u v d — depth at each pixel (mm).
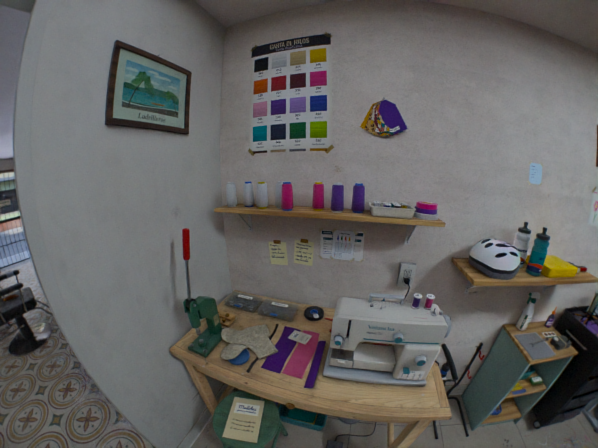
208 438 774
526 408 543
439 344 501
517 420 557
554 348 486
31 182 254
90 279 432
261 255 1112
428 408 441
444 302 882
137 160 582
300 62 814
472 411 749
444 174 764
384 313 574
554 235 618
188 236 655
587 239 526
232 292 1173
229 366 653
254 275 1159
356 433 851
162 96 618
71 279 371
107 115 426
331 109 836
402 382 544
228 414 660
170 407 659
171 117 685
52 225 321
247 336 807
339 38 737
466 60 598
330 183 919
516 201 673
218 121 986
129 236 579
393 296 612
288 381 607
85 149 393
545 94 488
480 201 735
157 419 569
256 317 960
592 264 523
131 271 585
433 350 496
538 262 533
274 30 799
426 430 774
